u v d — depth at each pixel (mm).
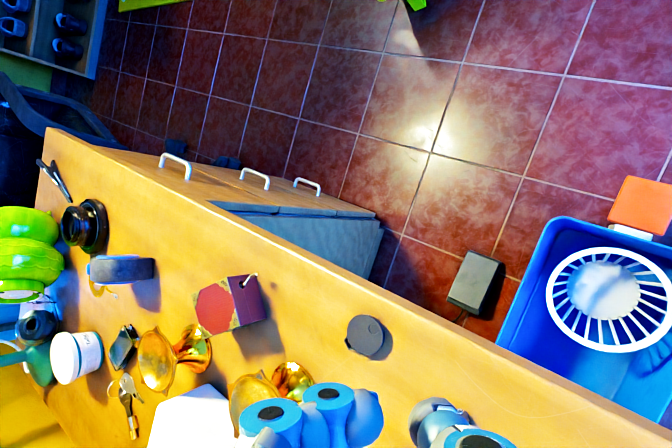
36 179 1332
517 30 965
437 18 1077
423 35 1099
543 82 934
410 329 333
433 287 1089
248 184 908
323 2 1290
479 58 1016
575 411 267
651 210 703
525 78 956
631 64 841
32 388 837
